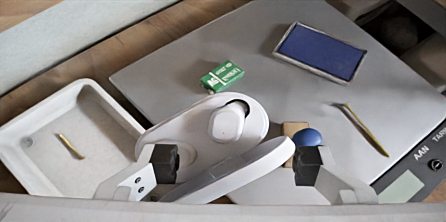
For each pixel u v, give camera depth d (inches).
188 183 6.95
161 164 5.54
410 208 4.07
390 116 14.79
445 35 16.33
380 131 14.50
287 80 15.15
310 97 14.90
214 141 6.53
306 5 16.80
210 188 5.40
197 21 17.96
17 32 13.26
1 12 10.99
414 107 15.03
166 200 6.55
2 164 14.57
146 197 14.37
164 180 5.84
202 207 4.23
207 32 15.84
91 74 16.48
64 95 14.81
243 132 6.65
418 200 13.79
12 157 13.87
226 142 6.47
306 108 14.70
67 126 15.32
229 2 18.56
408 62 23.83
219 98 6.66
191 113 6.73
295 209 4.17
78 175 14.53
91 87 15.22
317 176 5.57
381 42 33.72
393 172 14.21
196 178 6.96
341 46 15.49
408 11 35.59
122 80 14.70
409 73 15.69
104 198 4.70
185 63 15.17
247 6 16.55
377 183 14.01
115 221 3.98
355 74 14.95
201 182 6.95
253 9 16.50
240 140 6.67
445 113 15.02
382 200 13.71
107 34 17.74
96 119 15.53
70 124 15.37
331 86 15.17
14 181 14.33
